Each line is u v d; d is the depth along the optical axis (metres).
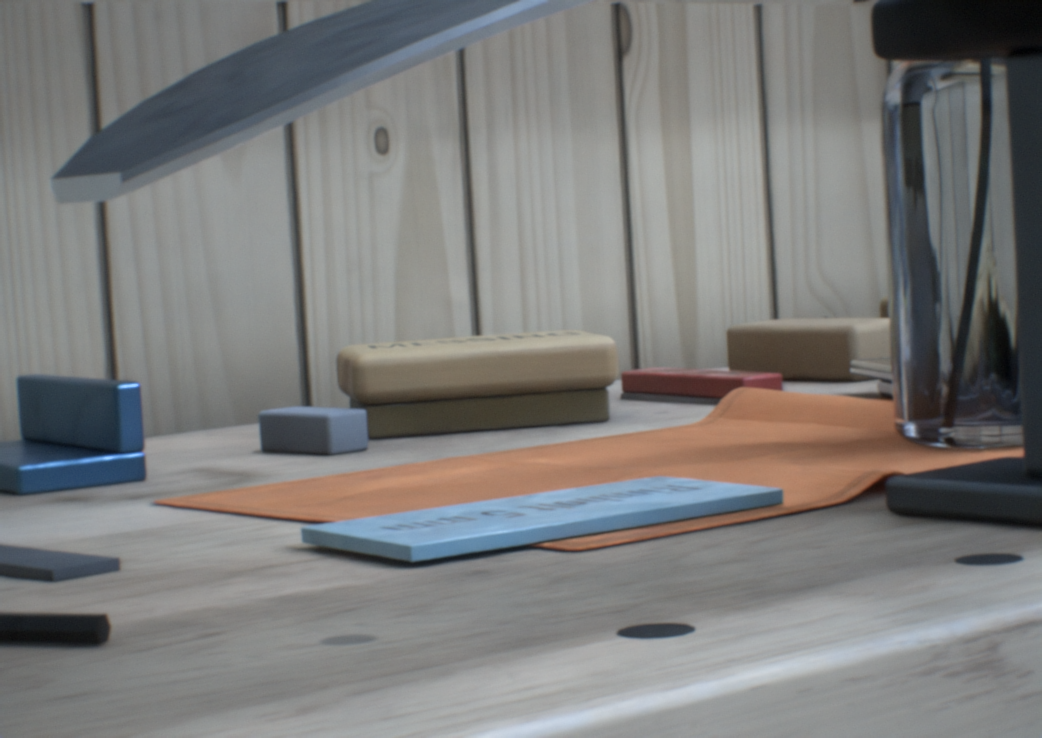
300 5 1.207
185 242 1.170
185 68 1.167
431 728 0.478
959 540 0.682
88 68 1.138
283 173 1.204
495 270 1.289
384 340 1.245
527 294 1.303
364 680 0.531
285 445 1.037
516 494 0.837
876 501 0.776
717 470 0.831
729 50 1.392
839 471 0.796
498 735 0.474
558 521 0.721
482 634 0.580
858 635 0.550
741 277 1.402
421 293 1.259
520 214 1.299
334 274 1.225
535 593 0.635
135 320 1.153
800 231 1.431
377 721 0.488
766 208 1.417
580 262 1.326
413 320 1.256
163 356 1.164
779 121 1.418
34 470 0.933
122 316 1.149
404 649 0.566
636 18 1.347
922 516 0.735
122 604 0.654
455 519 0.739
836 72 1.447
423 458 0.987
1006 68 0.706
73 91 1.129
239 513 0.840
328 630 0.597
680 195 1.370
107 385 0.958
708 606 0.600
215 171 1.179
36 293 1.120
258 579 0.686
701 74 1.378
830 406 1.006
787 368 1.257
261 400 1.199
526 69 1.299
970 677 0.559
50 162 1.122
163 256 1.162
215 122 0.497
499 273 1.291
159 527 0.813
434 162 1.262
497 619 0.599
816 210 1.439
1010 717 0.569
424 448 1.027
